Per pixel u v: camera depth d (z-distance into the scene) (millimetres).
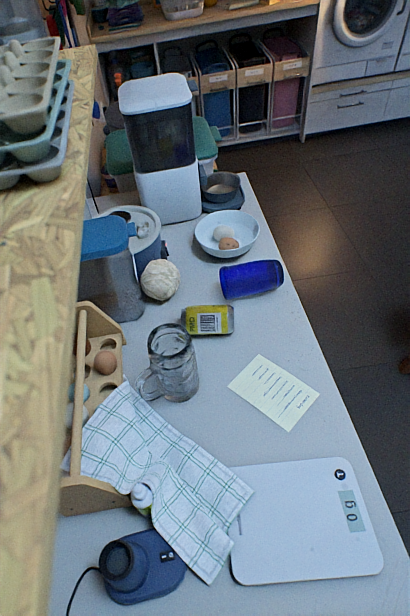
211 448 702
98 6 2609
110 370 766
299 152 2983
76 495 579
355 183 2640
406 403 1616
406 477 1436
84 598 581
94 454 630
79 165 441
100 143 2196
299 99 2977
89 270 1057
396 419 1578
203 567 575
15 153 390
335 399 733
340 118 2957
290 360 799
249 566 566
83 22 2308
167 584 558
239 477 647
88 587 589
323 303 2009
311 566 557
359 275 2102
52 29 1240
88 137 508
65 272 325
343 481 623
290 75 2715
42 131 410
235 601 556
